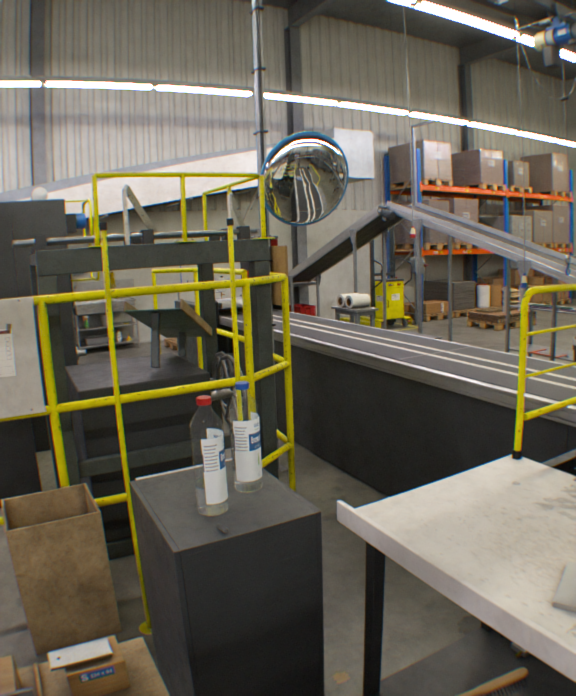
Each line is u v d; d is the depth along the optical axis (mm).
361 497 3604
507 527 1326
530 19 4851
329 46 11085
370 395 3617
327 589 2597
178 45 9529
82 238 2729
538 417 2436
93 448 2791
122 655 1000
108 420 2813
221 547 1273
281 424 4851
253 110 10457
